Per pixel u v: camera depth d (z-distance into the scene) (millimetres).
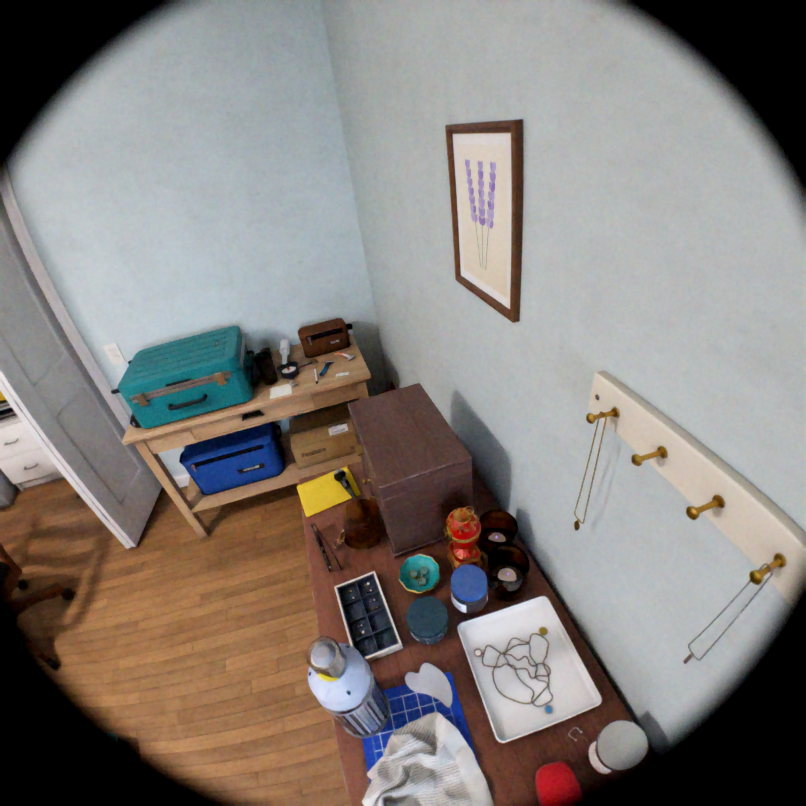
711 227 294
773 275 254
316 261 1905
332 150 1665
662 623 474
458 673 671
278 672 1446
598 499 566
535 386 664
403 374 1806
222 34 1315
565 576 733
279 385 1772
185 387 1566
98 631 1622
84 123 1325
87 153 1389
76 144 1356
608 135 366
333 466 2051
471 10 501
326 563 854
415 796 515
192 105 1423
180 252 1707
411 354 1528
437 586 816
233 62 1383
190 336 1807
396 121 956
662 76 282
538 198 512
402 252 1253
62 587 1728
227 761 1181
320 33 1409
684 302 343
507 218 588
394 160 1065
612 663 622
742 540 317
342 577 861
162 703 1357
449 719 608
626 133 344
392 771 541
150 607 1719
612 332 450
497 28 465
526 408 717
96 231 1553
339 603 789
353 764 567
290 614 1645
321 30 1404
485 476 1052
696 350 344
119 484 1990
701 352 339
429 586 808
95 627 1639
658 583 469
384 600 783
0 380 1367
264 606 1686
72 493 2430
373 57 972
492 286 701
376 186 1342
